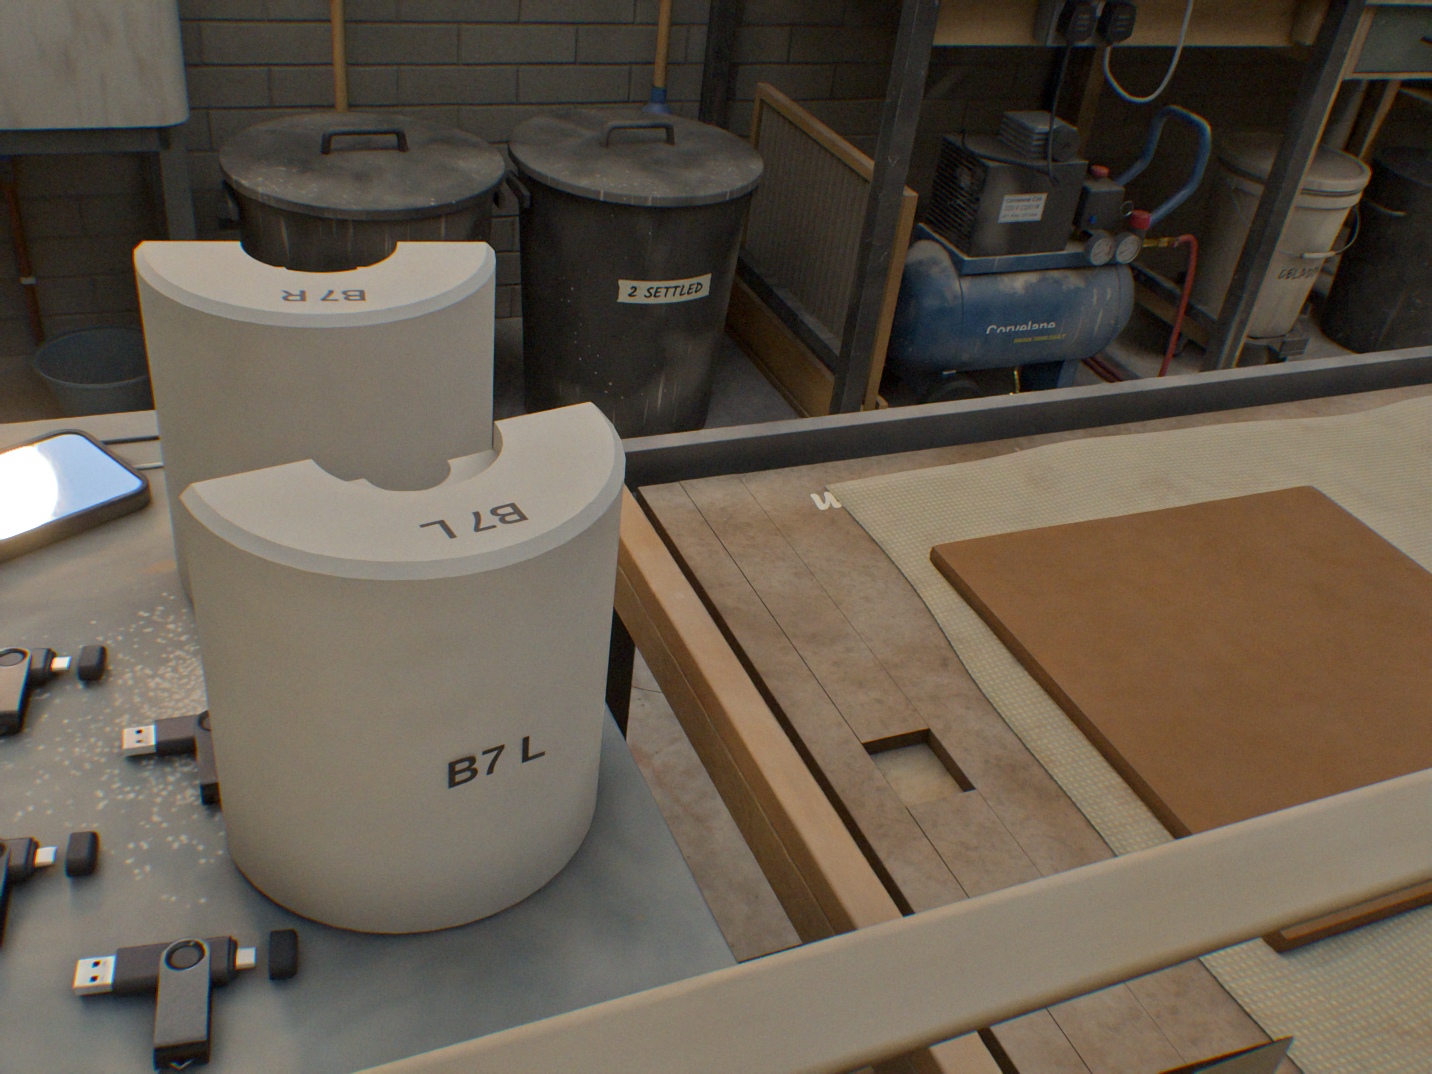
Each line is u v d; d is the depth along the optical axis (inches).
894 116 80.58
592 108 103.43
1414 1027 19.61
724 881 64.11
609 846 21.28
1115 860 5.67
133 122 71.47
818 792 21.79
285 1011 18.23
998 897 5.42
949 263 95.08
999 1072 17.88
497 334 108.18
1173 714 24.22
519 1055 4.63
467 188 79.93
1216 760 23.33
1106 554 28.37
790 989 5.00
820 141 95.94
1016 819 22.29
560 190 84.15
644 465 29.78
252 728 17.63
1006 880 21.16
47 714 22.28
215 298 20.74
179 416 22.25
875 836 21.62
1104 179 97.40
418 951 19.26
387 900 18.88
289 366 20.98
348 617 15.99
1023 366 109.41
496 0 96.05
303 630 16.21
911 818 22.04
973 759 23.37
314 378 21.15
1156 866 5.69
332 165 79.90
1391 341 122.16
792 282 103.93
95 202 93.22
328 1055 17.77
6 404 91.54
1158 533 29.32
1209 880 5.73
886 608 26.72
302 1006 18.32
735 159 89.27
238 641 16.85
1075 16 81.88
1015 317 96.70
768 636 25.56
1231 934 5.64
